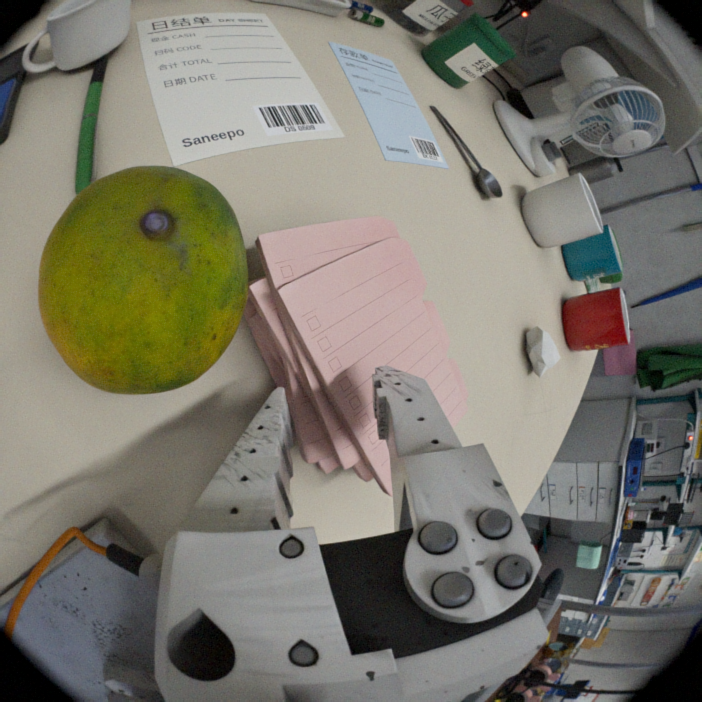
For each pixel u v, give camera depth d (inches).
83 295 2.33
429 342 6.11
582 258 16.08
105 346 2.58
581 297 14.61
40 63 2.32
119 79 4.14
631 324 46.90
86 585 2.58
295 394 5.14
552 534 78.12
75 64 2.94
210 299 3.30
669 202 31.56
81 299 2.33
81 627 2.08
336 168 7.44
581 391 16.71
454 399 6.38
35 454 3.10
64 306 2.29
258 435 3.32
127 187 2.64
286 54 6.90
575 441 50.20
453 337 9.11
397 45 10.73
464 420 9.02
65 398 3.67
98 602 2.59
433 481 2.12
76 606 2.25
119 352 2.69
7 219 2.92
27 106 2.60
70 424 3.66
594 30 12.78
